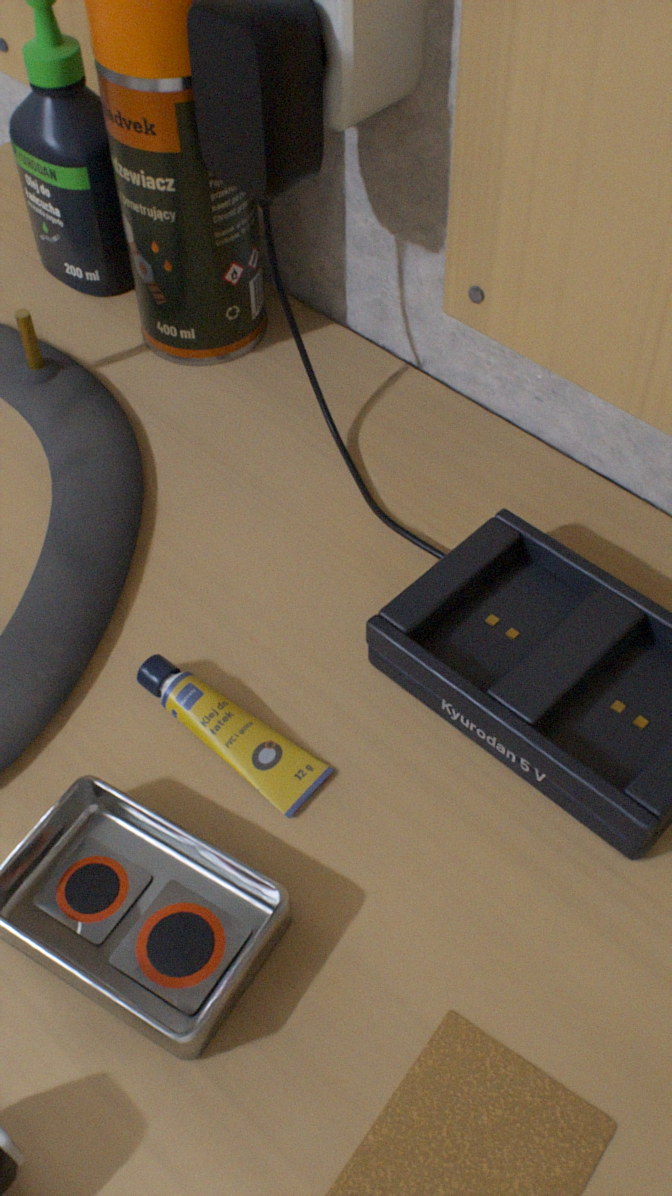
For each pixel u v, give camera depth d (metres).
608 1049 0.364
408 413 0.558
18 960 0.387
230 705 0.438
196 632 0.474
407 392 0.568
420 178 0.509
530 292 0.479
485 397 0.563
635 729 0.424
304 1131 0.351
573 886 0.400
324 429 0.552
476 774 0.429
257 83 0.427
